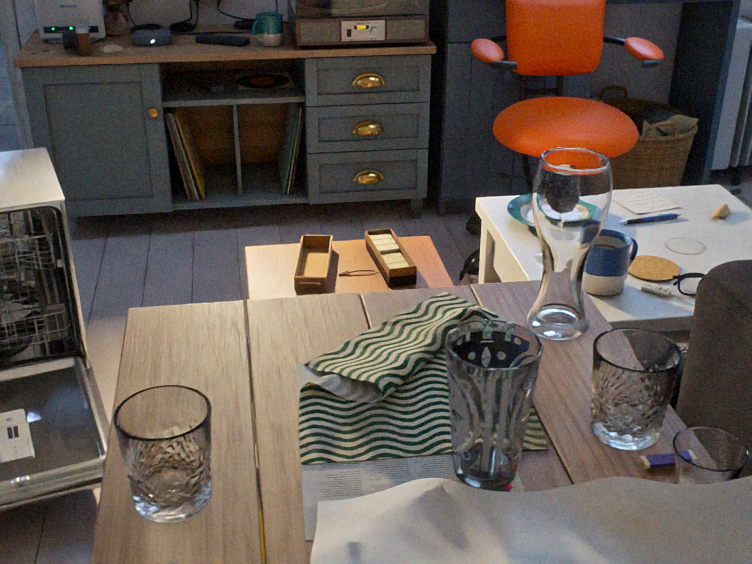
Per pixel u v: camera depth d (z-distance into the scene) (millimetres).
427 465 951
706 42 3397
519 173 3343
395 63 3076
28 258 2472
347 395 1053
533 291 1281
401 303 1249
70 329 2380
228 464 951
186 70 3366
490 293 1275
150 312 1223
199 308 1233
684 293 1649
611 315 1590
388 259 2008
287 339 1166
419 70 3107
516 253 1799
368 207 3465
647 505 864
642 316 1588
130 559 834
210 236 3233
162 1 3275
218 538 858
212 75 3317
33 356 2323
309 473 939
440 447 975
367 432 997
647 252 1807
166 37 3035
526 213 1946
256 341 1161
